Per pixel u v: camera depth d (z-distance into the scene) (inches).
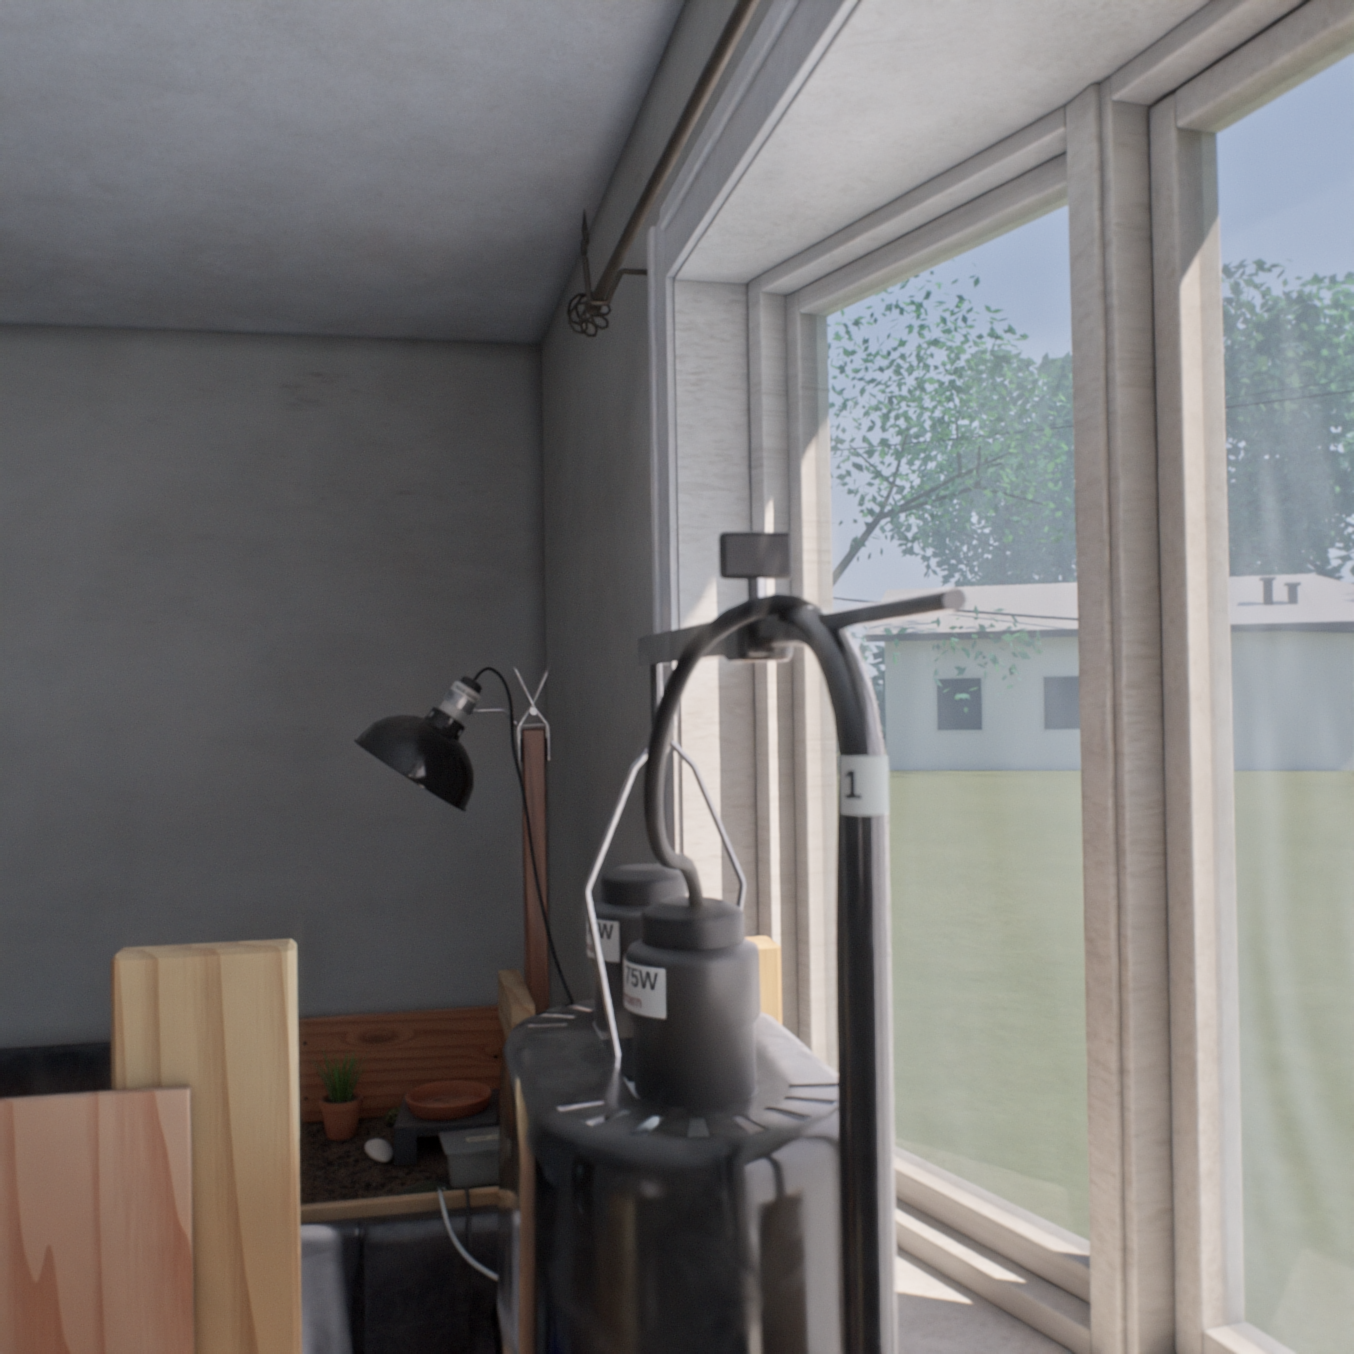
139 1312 38.83
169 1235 39.06
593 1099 19.41
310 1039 113.02
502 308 110.33
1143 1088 43.01
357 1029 113.88
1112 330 43.43
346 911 117.53
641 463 73.71
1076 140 44.86
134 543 114.27
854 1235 12.41
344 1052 113.61
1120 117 43.52
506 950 120.52
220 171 80.50
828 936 63.38
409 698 119.09
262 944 40.81
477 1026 116.10
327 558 117.77
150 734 114.25
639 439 74.21
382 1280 71.80
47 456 112.88
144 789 114.05
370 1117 115.19
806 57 42.40
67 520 113.13
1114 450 43.40
